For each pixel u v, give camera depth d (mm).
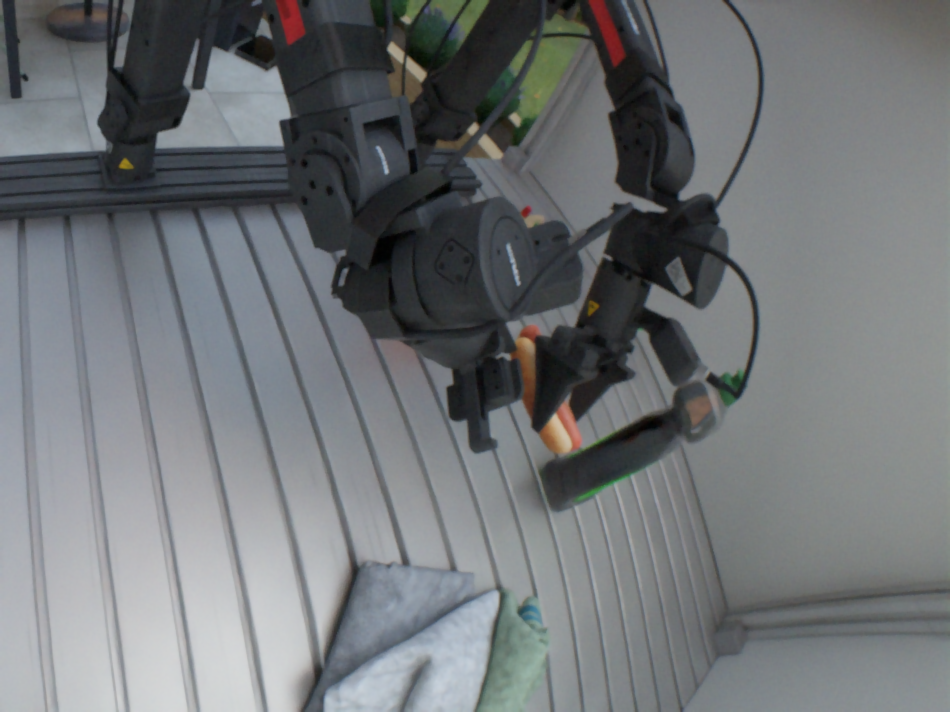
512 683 164
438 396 432
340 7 221
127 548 350
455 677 188
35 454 403
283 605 312
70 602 320
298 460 396
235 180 594
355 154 227
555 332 242
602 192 531
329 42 220
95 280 526
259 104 2034
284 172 608
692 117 312
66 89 2053
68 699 267
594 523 296
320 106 242
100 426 421
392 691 212
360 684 223
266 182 601
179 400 438
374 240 219
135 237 567
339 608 305
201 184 593
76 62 2216
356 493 371
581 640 210
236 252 556
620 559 253
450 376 444
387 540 339
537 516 324
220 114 1966
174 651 293
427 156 584
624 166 214
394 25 2009
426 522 345
